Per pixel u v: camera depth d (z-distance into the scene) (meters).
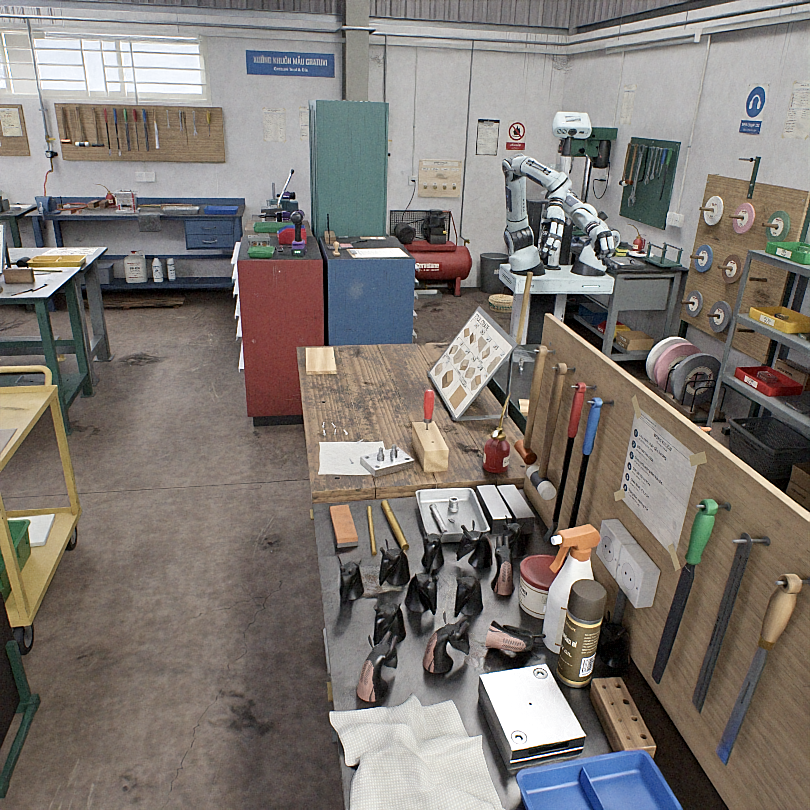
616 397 1.348
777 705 0.929
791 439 3.764
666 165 4.870
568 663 1.247
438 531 1.712
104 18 5.724
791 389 3.546
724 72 4.278
